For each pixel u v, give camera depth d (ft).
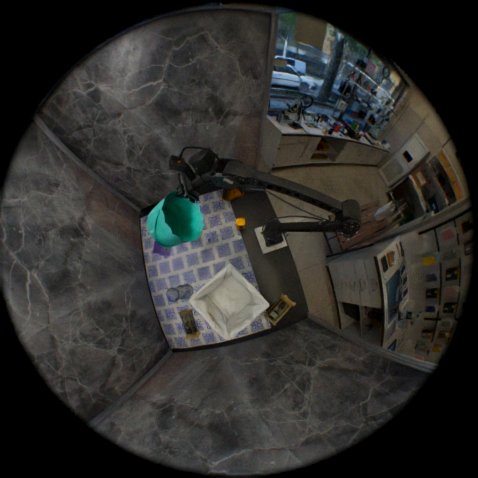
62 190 0.718
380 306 2.091
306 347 1.394
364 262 2.774
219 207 2.900
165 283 2.523
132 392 0.654
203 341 2.236
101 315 1.071
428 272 1.049
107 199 1.780
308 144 4.580
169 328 2.293
